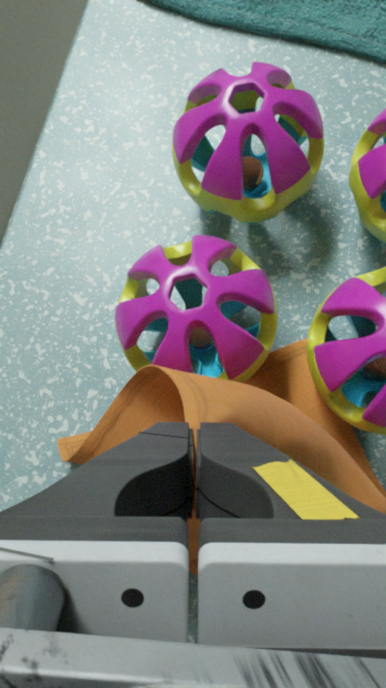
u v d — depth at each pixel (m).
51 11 0.649
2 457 0.327
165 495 0.122
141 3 0.393
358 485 0.262
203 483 0.127
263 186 0.348
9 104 0.668
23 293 0.350
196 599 0.299
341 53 0.367
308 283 0.333
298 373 0.307
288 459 0.123
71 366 0.336
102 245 0.352
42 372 0.337
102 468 0.117
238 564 0.070
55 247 0.355
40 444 0.327
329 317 0.274
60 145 0.372
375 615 0.072
